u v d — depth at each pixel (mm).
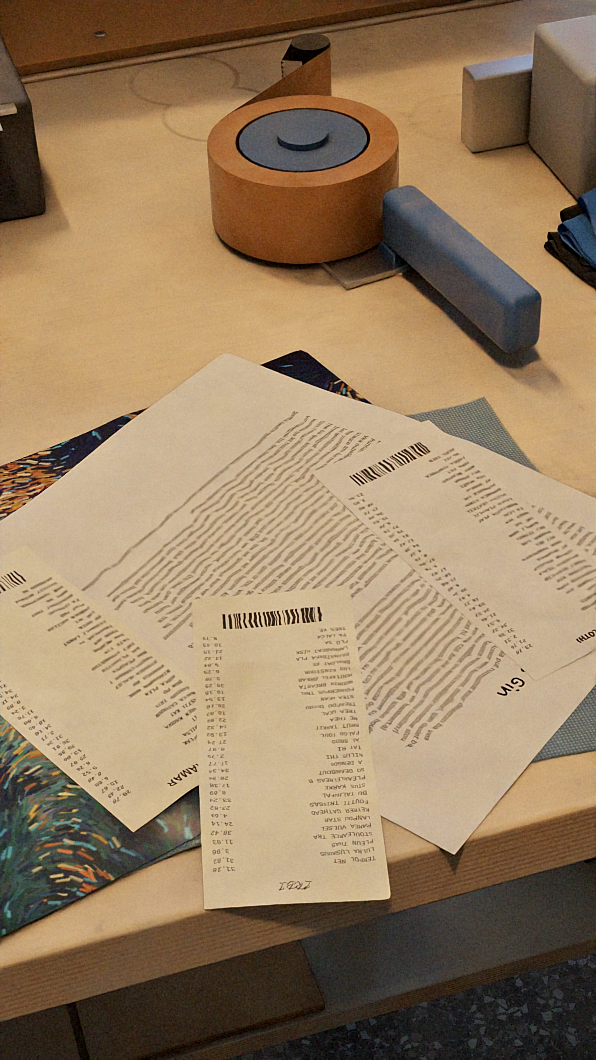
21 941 653
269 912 673
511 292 888
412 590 787
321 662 753
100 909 662
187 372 925
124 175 1086
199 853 681
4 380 925
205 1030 1311
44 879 672
